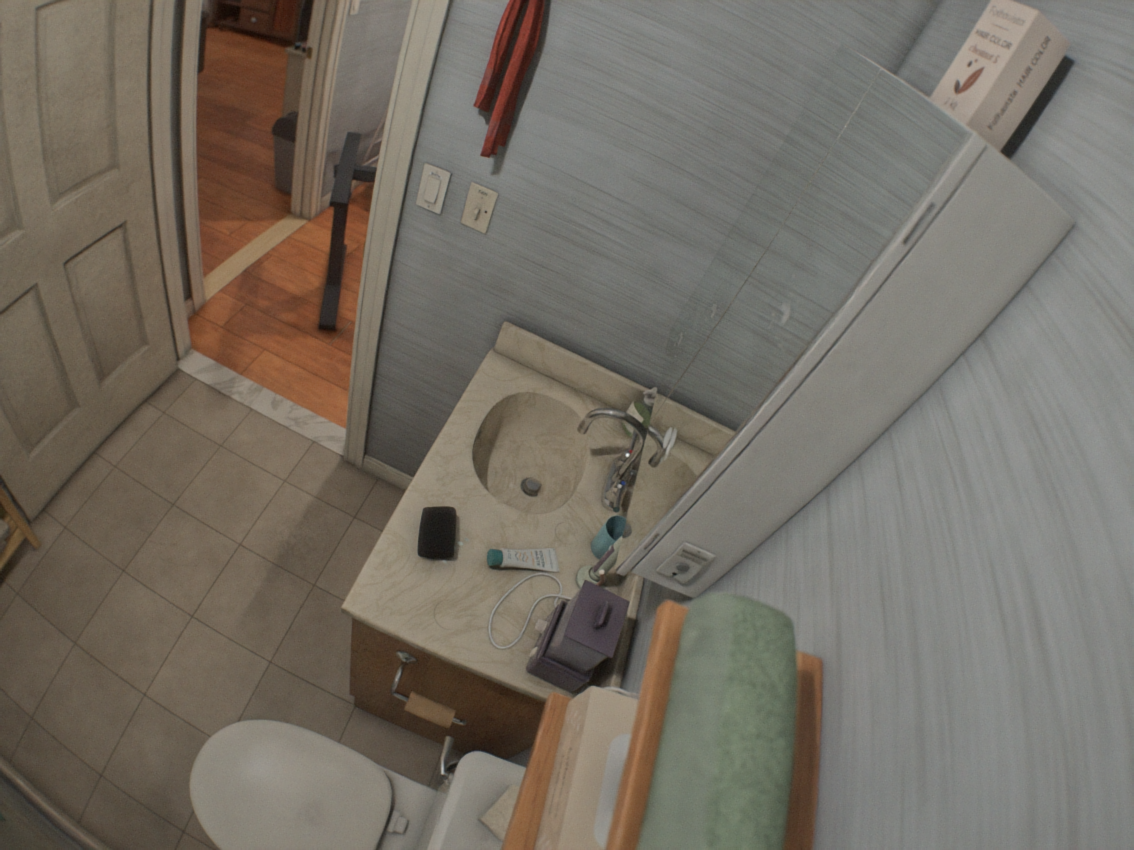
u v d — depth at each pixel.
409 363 1.701
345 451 2.079
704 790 0.300
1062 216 0.352
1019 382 0.379
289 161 2.896
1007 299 0.417
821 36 0.863
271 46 4.508
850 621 0.474
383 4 2.460
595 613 0.919
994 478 0.372
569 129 1.120
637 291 1.346
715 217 1.171
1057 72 0.399
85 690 1.234
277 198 2.999
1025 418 0.360
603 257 1.308
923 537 0.428
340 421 2.228
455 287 1.470
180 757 1.261
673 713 0.362
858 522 0.533
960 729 0.297
